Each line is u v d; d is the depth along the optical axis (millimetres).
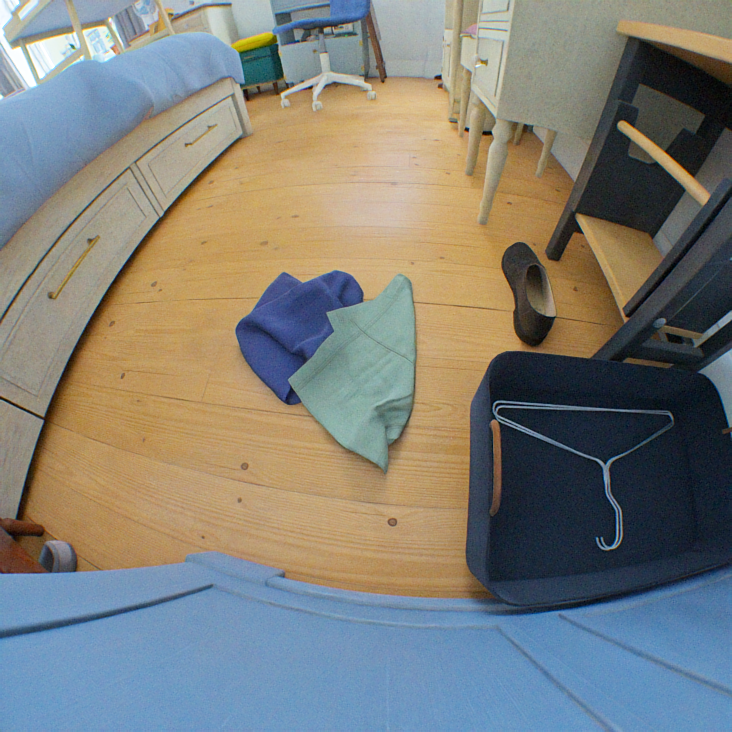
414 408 449
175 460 429
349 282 547
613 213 414
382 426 414
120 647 86
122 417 471
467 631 199
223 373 499
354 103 1258
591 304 522
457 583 330
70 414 482
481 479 325
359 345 493
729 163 226
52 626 70
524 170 798
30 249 363
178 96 583
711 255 171
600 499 351
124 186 576
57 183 352
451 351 489
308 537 372
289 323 511
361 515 383
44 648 55
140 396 490
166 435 451
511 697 94
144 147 594
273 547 366
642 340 313
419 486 396
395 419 432
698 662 63
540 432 410
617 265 377
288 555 361
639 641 111
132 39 978
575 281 552
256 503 396
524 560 329
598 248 398
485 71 414
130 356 538
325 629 191
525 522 353
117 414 475
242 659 120
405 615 244
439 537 361
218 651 121
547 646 149
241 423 454
